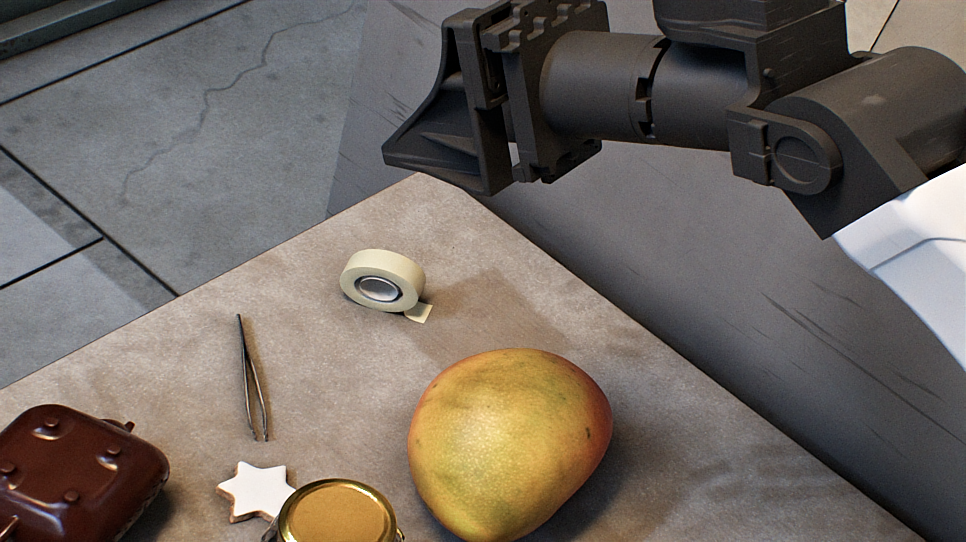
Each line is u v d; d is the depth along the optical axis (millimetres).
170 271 2263
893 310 1090
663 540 1133
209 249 2297
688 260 1204
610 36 789
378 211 1281
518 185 1294
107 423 1048
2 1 2406
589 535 1126
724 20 721
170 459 1114
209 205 2347
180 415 1137
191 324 1186
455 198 1302
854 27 977
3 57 2447
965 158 713
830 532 1158
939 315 702
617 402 1200
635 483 1159
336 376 1177
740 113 709
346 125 1415
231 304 1203
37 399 1128
